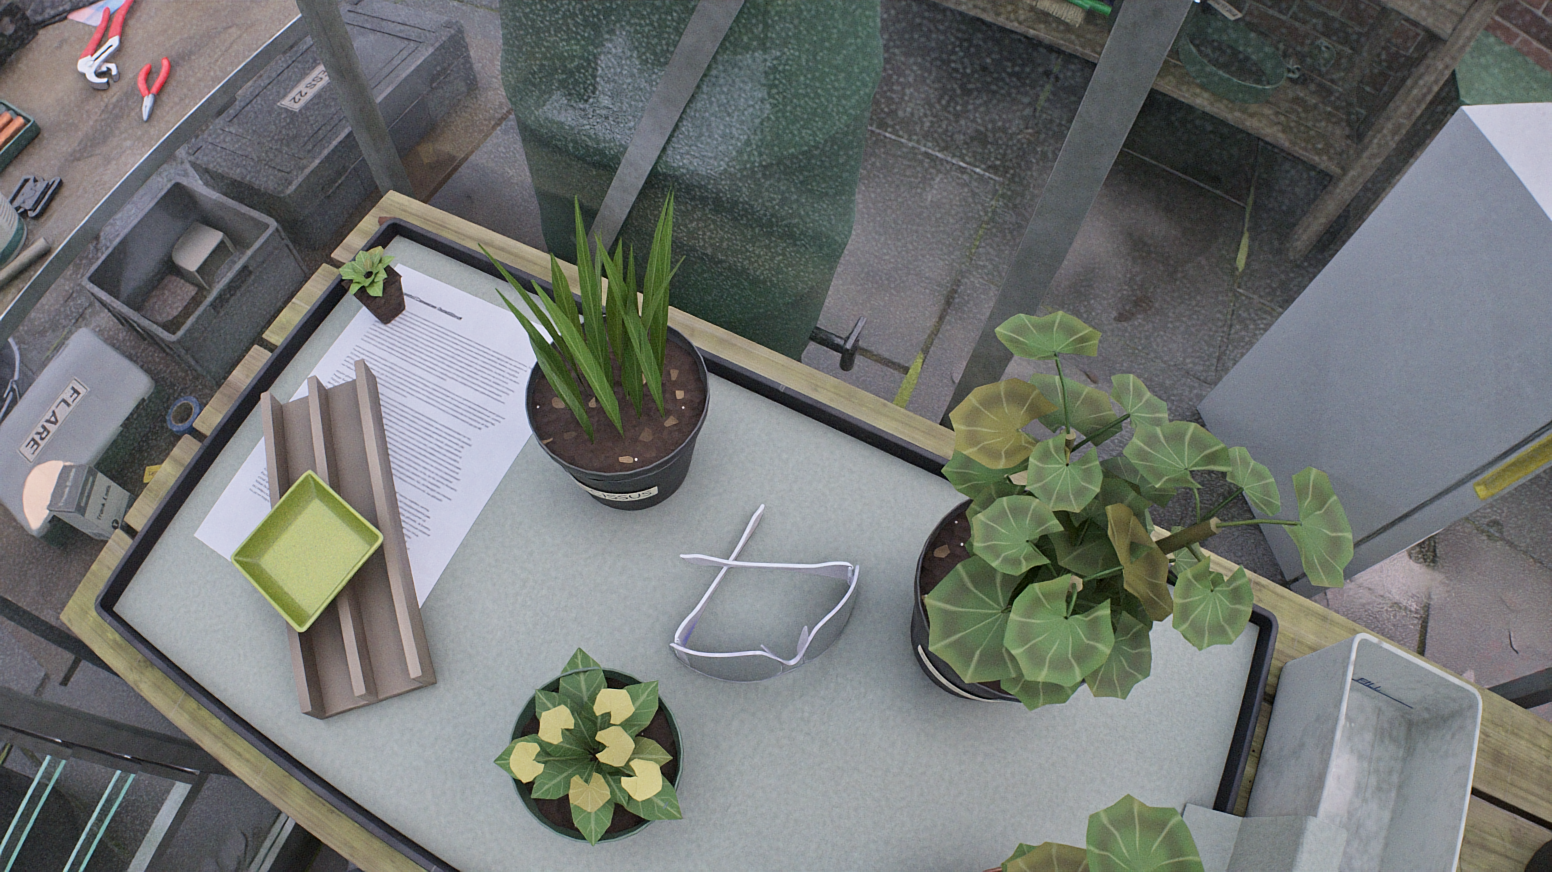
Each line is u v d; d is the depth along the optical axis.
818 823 0.506
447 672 0.534
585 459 0.511
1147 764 0.529
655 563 0.577
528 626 0.552
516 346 0.649
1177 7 0.316
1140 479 0.401
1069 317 0.388
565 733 0.438
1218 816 0.499
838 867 0.494
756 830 0.502
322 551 0.529
